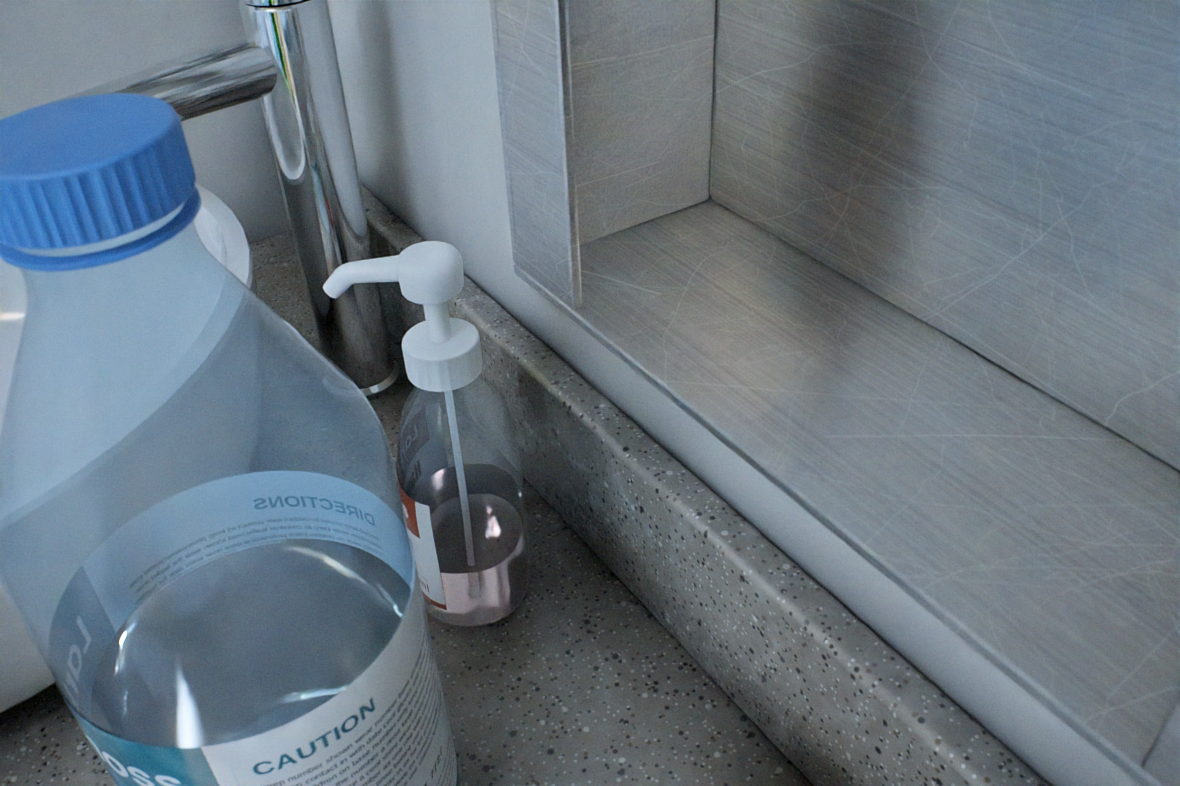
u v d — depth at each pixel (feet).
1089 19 0.705
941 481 0.781
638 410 1.555
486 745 1.444
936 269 0.918
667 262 1.062
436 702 1.049
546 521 1.806
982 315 0.891
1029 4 0.741
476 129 1.677
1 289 2.146
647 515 1.496
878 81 0.893
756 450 0.817
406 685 0.949
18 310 2.161
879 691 1.153
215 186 2.647
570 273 0.968
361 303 1.992
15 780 1.412
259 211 2.752
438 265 1.316
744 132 1.076
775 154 1.047
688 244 1.091
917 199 0.906
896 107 0.887
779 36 0.977
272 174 2.720
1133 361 0.778
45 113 0.700
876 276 0.987
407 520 1.506
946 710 1.124
